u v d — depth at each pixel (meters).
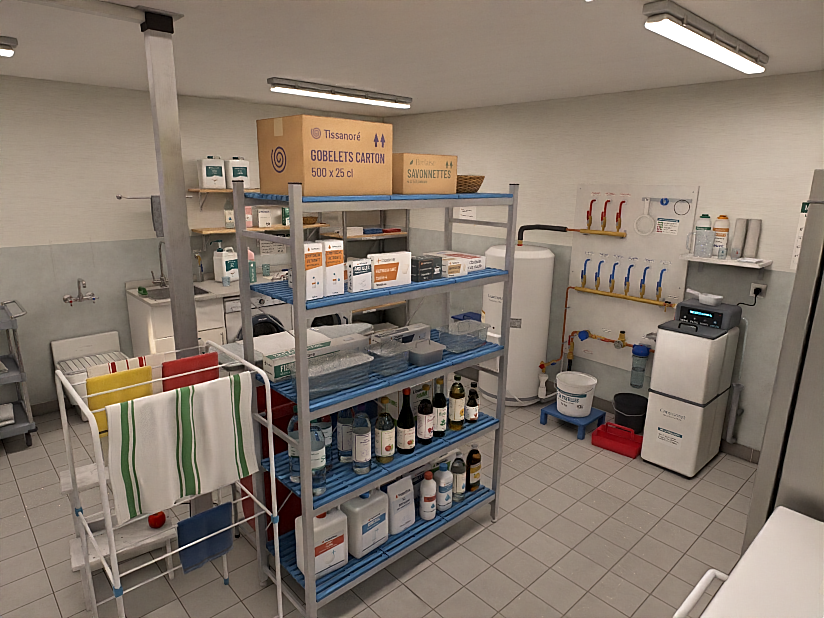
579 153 4.114
